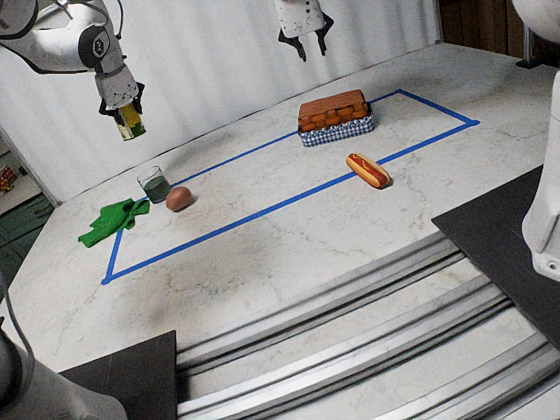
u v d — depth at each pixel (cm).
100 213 99.6
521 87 82.0
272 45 122.8
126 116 90.2
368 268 48.1
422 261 45.9
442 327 37.5
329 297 46.5
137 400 41.9
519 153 61.6
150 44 112.0
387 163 74.7
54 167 125.7
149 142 132.0
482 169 61.9
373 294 47.2
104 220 97.0
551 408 28.7
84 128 121.4
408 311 40.5
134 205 102.4
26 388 27.2
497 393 29.1
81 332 63.9
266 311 48.3
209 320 55.8
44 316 72.8
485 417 30.8
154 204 99.2
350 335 45.0
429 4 125.1
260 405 37.3
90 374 48.1
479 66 101.6
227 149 113.3
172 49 114.4
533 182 48.3
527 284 36.2
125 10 103.3
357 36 127.3
